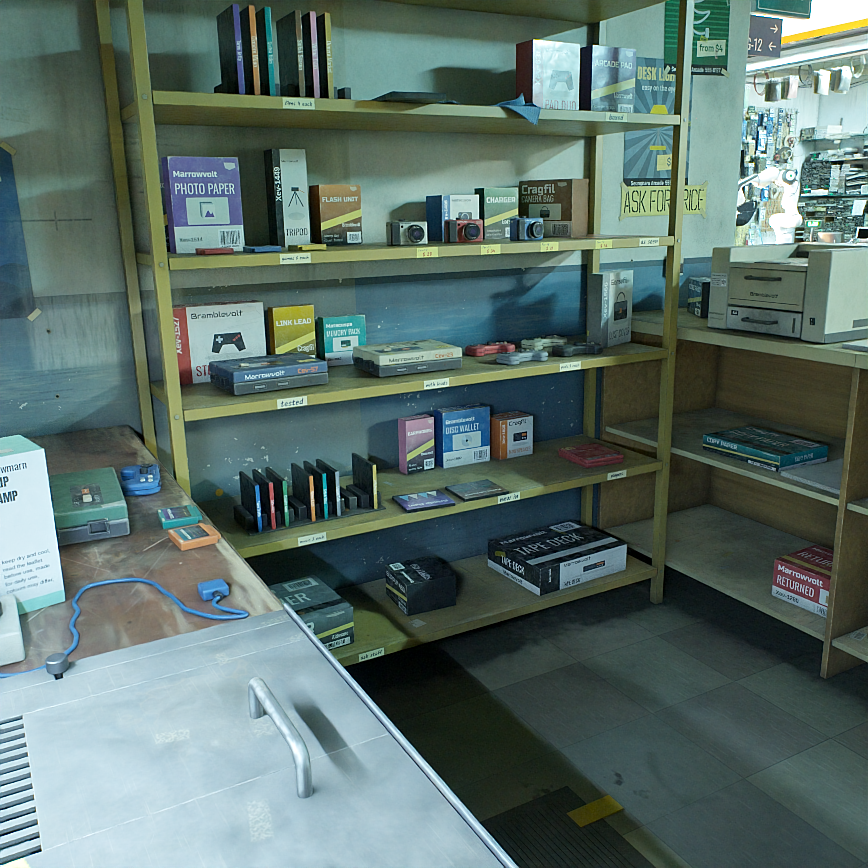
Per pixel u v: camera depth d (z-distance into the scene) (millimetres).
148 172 1783
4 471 1143
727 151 3104
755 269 2420
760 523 3202
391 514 2278
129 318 2202
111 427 2239
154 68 2121
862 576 2351
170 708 632
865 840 1770
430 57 2468
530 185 2607
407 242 2212
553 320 2886
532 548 2753
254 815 518
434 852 485
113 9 2050
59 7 1995
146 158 1776
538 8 2478
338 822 510
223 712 625
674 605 2823
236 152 2260
